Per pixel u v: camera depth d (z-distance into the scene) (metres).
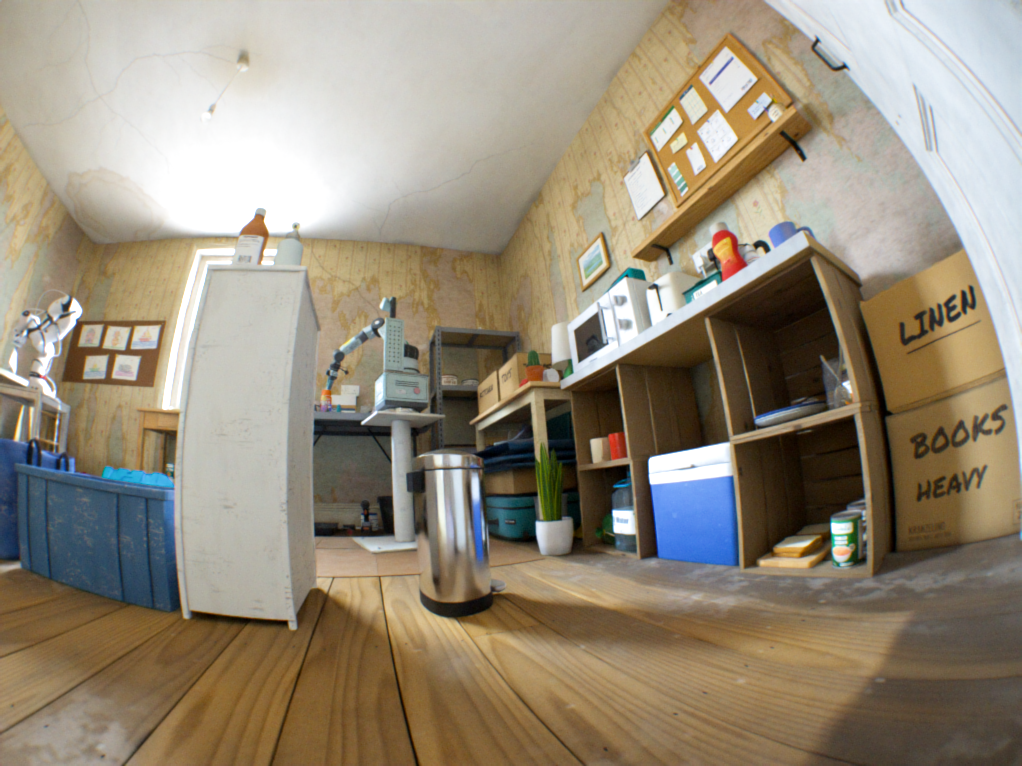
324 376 2.875
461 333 3.082
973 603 0.130
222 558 0.575
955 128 0.131
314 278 3.075
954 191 0.224
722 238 0.819
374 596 0.870
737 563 0.765
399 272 3.361
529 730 0.300
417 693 0.393
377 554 1.484
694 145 1.309
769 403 0.889
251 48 1.317
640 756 0.220
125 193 1.943
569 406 2.007
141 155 1.691
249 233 0.823
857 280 0.678
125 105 1.249
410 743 0.277
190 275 2.665
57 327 1.272
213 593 0.543
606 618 0.632
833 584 0.448
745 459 0.792
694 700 0.292
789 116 0.759
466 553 0.775
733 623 0.465
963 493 0.290
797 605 0.434
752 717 0.220
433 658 0.511
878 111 0.516
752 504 0.762
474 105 2.041
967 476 0.288
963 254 0.295
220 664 0.369
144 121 1.446
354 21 1.349
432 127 2.189
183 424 0.617
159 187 2.053
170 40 1.021
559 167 2.555
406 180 2.659
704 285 0.923
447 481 0.811
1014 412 0.193
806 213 0.876
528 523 1.748
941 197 0.290
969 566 0.198
